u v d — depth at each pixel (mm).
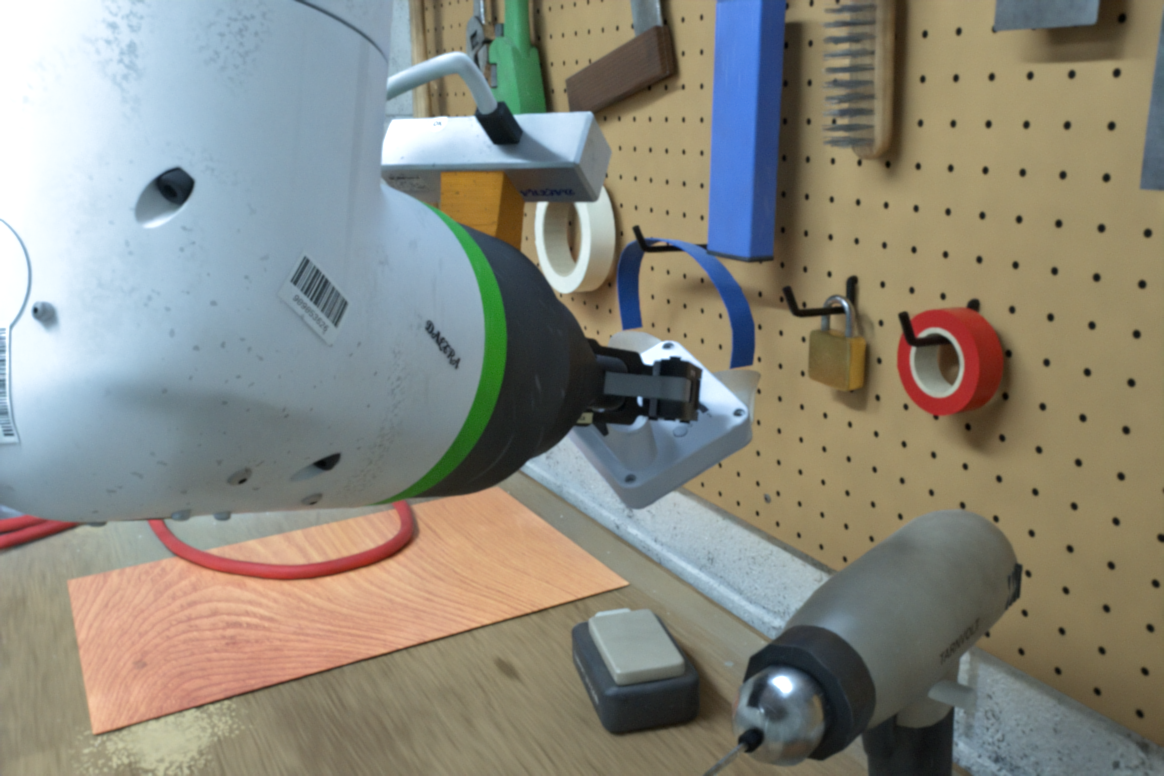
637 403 485
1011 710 678
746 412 542
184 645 896
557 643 885
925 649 432
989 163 597
